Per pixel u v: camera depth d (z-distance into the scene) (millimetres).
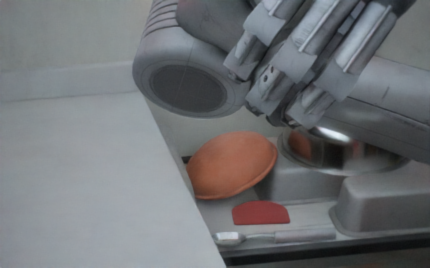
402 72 877
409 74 878
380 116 870
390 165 1677
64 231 1300
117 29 1723
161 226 1314
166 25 847
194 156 1721
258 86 536
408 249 1574
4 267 1219
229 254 1523
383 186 1602
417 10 1841
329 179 1692
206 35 821
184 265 1227
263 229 1607
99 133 1581
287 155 1720
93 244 1270
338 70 516
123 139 1561
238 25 800
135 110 1667
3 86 1684
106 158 1499
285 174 1675
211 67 832
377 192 1584
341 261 1560
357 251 1557
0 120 1624
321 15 515
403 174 1642
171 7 856
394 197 1585
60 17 1692
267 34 518
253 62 538
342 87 516
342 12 517
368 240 1564
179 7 841
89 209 1354
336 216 1640
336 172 1662
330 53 575
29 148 1529
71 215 1339
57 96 1713
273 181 1682
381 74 871
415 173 1645
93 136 1571
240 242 1559
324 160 1666
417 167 1718
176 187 1415
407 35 1856
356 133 897
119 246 1266
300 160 1695
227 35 814
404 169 1714
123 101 1702
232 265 1524
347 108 869
